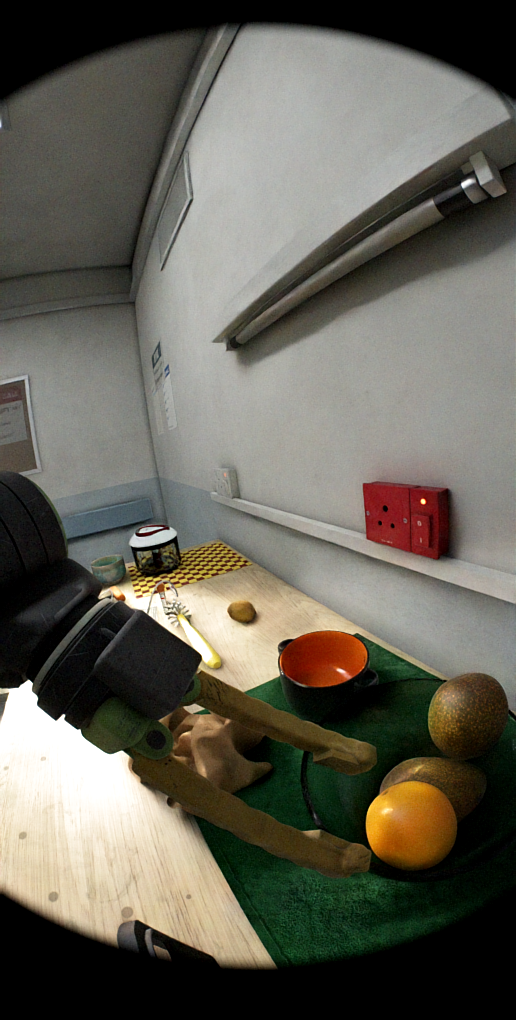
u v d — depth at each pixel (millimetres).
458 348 291
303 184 400
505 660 295
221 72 446
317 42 224
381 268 343
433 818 129
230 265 689
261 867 178
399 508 392
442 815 130
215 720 363
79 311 1865
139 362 2109
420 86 173
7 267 1460
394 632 474
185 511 1672
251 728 162
